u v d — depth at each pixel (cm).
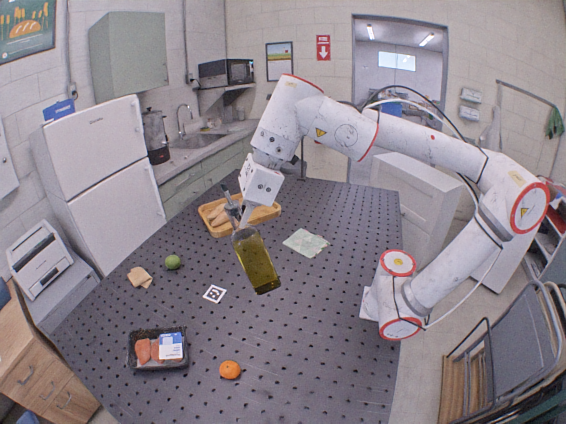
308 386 54.0
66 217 88.7
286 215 128.7
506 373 51.6
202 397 49.9
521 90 135.0
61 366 60.9
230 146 205.8
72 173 75.9
